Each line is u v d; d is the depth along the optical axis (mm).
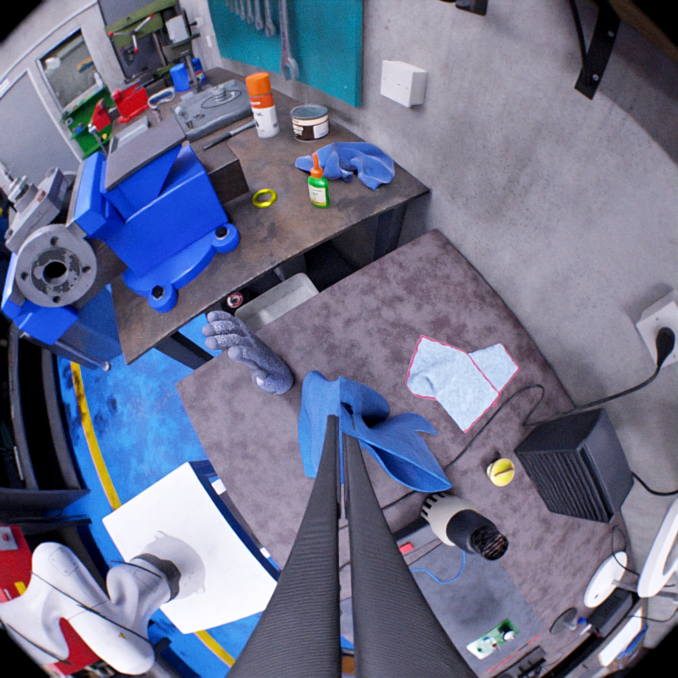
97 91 1357
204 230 499
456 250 624
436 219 641
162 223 421
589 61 109
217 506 512
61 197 261
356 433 103
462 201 528
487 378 505
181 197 405
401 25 294
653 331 214
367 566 52
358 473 83
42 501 715
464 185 494
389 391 516
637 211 197
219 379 530
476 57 255
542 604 307
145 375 1312
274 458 478
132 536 459
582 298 374
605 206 247
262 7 425
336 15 330
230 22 598
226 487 457
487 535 238
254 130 700
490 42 211
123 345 464
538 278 456
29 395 1153
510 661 233
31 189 207
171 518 488
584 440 283
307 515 68
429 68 344
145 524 476
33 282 257
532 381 510
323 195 521
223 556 461
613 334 333
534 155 311
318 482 80
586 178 252
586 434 287
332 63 477
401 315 568
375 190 570
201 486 520
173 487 516
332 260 1303
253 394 519
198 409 510
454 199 545
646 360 271
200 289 500
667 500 206
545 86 204
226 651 734
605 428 285
